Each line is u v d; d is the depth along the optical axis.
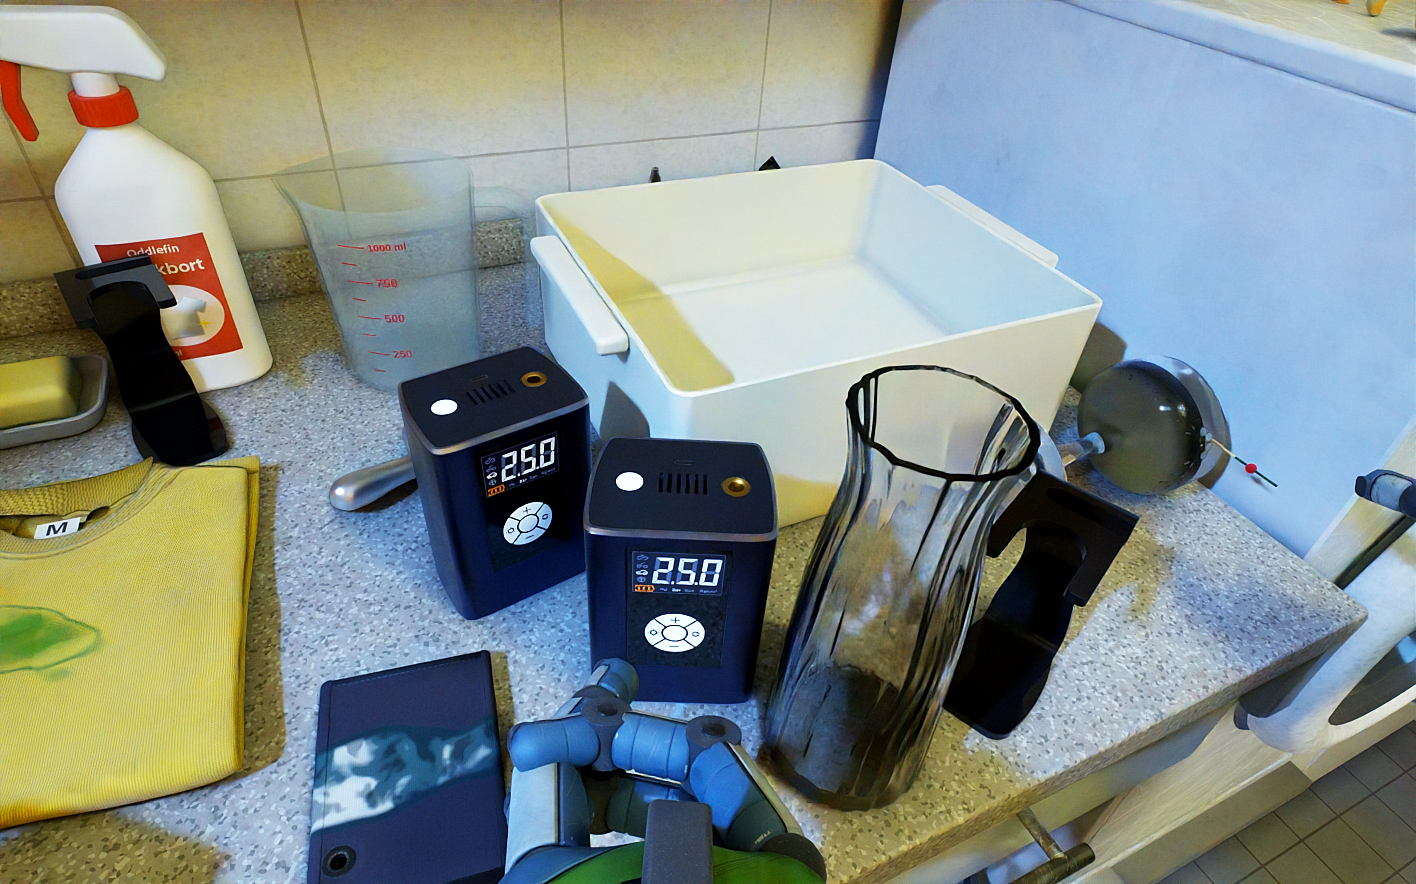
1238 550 0.540
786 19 0.761
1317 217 0.490
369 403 0.592
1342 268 0.485
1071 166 0.641
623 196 0.621
